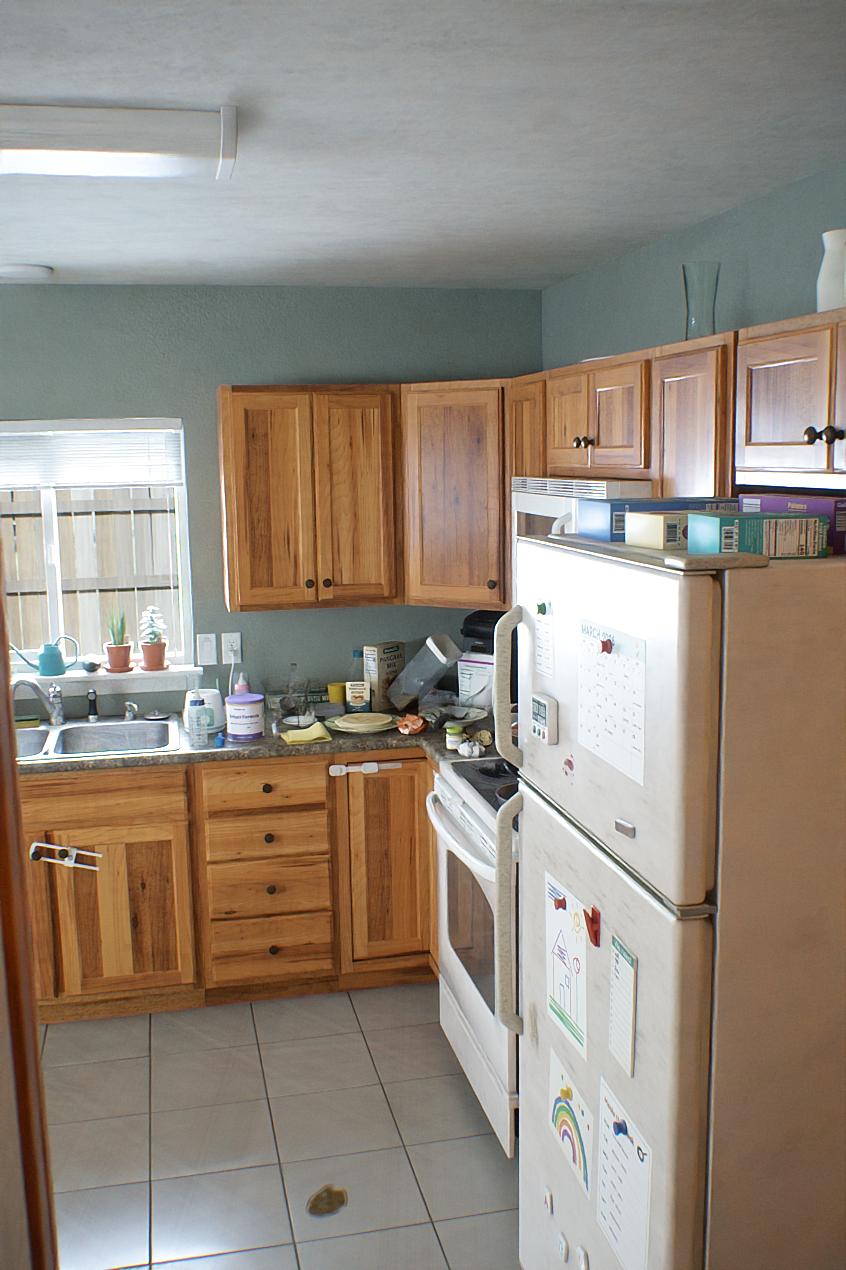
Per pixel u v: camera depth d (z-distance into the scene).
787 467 2.149
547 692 2.155
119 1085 3.496
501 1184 2.993
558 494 3.044
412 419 4.039
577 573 1.968
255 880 3.874
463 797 3.289
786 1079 1.728
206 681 4.374
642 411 2.787
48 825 3.719
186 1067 3.599
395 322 4.337
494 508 3.918
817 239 2.593
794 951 1.699
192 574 4.306
